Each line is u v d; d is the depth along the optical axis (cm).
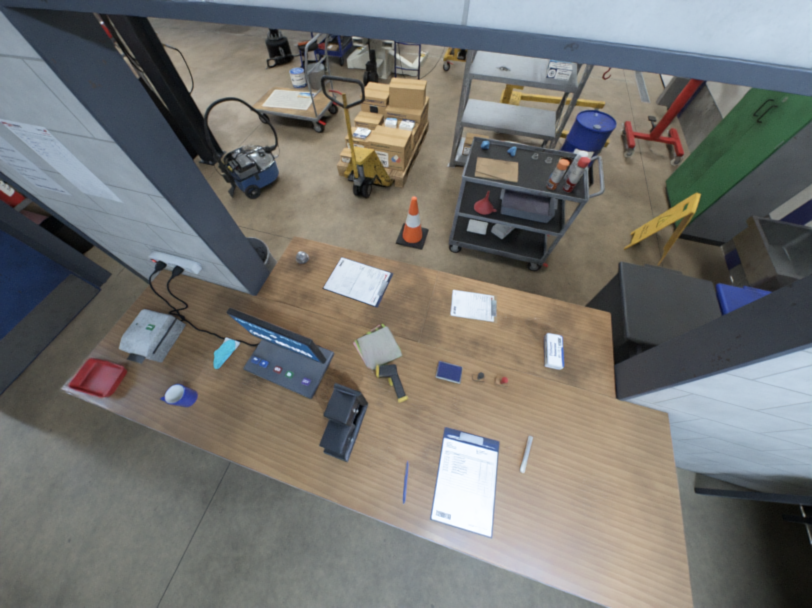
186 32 580.8
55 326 240.9
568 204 316.1
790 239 214.0
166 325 132.5
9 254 203.8
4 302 207.9
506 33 36.5
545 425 119.3
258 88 455.7
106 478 191.7
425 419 121.2
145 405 125.2
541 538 100.8
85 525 178.7
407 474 110.7
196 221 108.0
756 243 203.0
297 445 116.8
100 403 125.7
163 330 131.5
